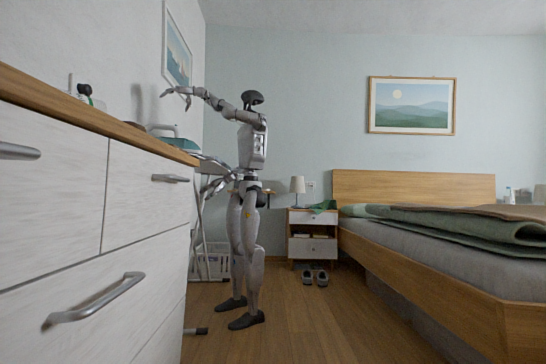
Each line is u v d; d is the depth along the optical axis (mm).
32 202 315
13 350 312
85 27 1085
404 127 2992
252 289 1478
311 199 2894
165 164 677
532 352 847
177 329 843
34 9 879
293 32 2982
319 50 2990
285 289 2019
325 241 2480
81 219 390
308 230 2854
